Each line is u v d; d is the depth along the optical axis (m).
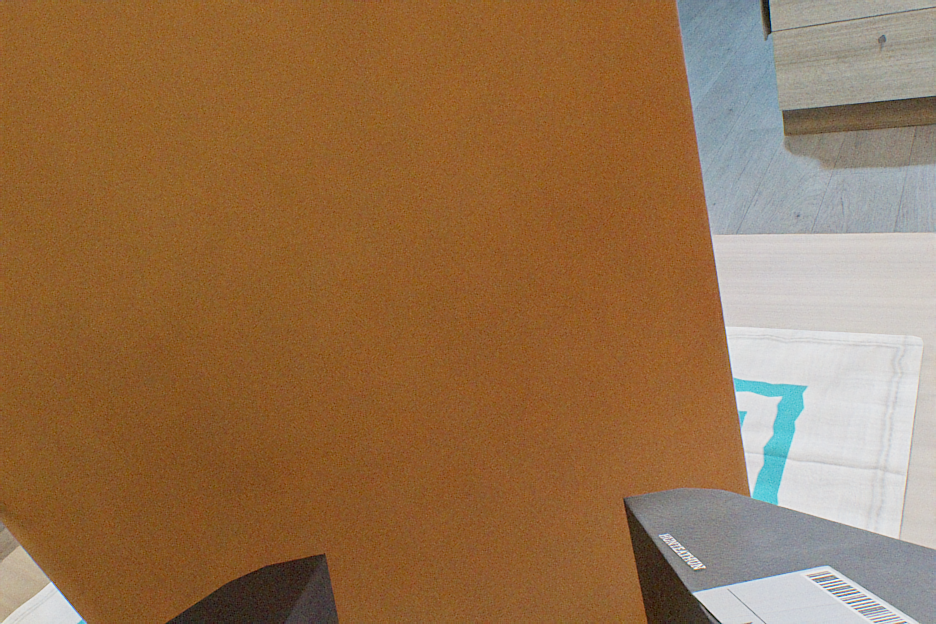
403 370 0.159
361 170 0.141
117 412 0.136
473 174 0.151
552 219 0.163
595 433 0.190
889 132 2.406
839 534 0.096
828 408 0.285
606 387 0.187
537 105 0.152
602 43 0.154
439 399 0.166
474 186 0.152
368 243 0.146
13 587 0.339
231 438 0.147
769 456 0.273
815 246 0.379
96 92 0.118
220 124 0.127
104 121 0.120
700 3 4.373
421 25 0.136
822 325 0.328
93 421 0.135
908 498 0.245
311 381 0.151
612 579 0.212
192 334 0.137
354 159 0.139
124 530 0.144
